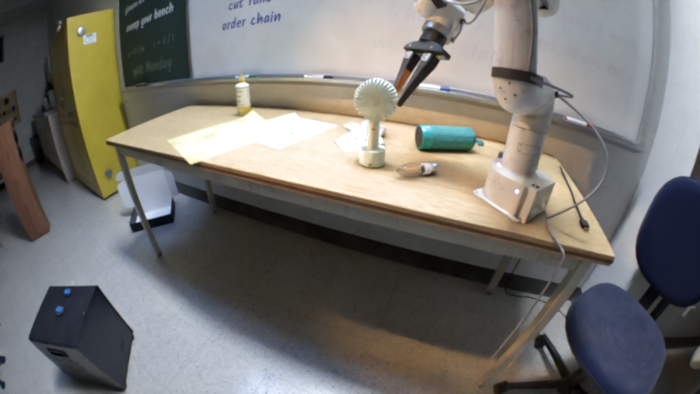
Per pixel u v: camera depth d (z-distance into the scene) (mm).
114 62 1564
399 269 1366
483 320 1067
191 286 1199
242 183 722
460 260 1262
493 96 847
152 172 1605
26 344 573
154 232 1533
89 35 1232
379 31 895
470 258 1233
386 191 570
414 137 877
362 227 1399
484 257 1199
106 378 591
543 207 499
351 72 1018
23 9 1217
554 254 465
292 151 750
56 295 612
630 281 641
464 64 840
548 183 465
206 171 765
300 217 1540
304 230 1576
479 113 916
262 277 1295
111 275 1167
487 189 542
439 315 1112
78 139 1596
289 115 1027
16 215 1487
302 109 1201
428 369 889
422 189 581
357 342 1008
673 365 465
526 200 458
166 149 789
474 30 763
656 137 574
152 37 1308
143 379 729
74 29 1076
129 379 707
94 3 1390
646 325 429
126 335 824
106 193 1828
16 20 1309
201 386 773
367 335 1037
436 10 498
